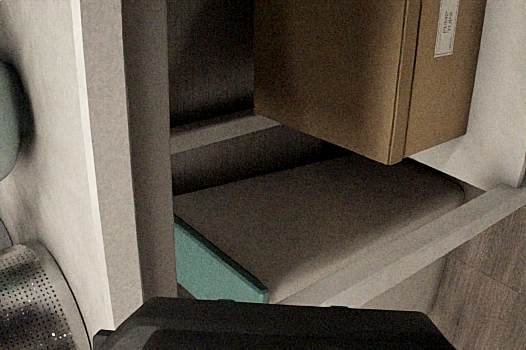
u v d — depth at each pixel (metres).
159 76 0.348
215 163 1.103
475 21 0.779
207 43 0.975
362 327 0.168
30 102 0.348
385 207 1.052
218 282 0.853
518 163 0.824
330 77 0.788
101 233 0.324
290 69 0.843
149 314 0.168
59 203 0.360
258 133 1.148
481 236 1.182
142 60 0.335
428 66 0.741
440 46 0.742
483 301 1.226
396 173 1.194
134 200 0.332
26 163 0.393
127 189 0.324
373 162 1.230
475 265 1.215
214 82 1.021
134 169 0.364
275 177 1.108
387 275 0.645
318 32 0.778
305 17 0.787
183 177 1.064
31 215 0.424
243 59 1.043
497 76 0.807
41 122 0.341
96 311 0.369
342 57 0.760
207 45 0.977
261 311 0.178
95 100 0.287
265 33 0.859
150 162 0.370
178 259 0.931
